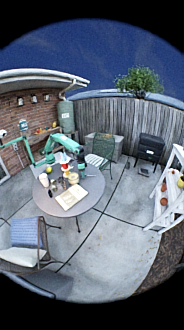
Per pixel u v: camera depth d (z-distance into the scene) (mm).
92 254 616
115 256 562
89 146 2331
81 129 2922
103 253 619
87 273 383
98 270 417
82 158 651
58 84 1811
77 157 647
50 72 1120
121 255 559
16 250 218
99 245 717
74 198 564
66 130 2534
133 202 1200
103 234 841
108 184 1581
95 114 2401
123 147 2432
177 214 768
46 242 454
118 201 1256
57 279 200
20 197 1267
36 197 572
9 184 1514
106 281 255
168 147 1662
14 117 1451
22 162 2000
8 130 1425
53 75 1267
